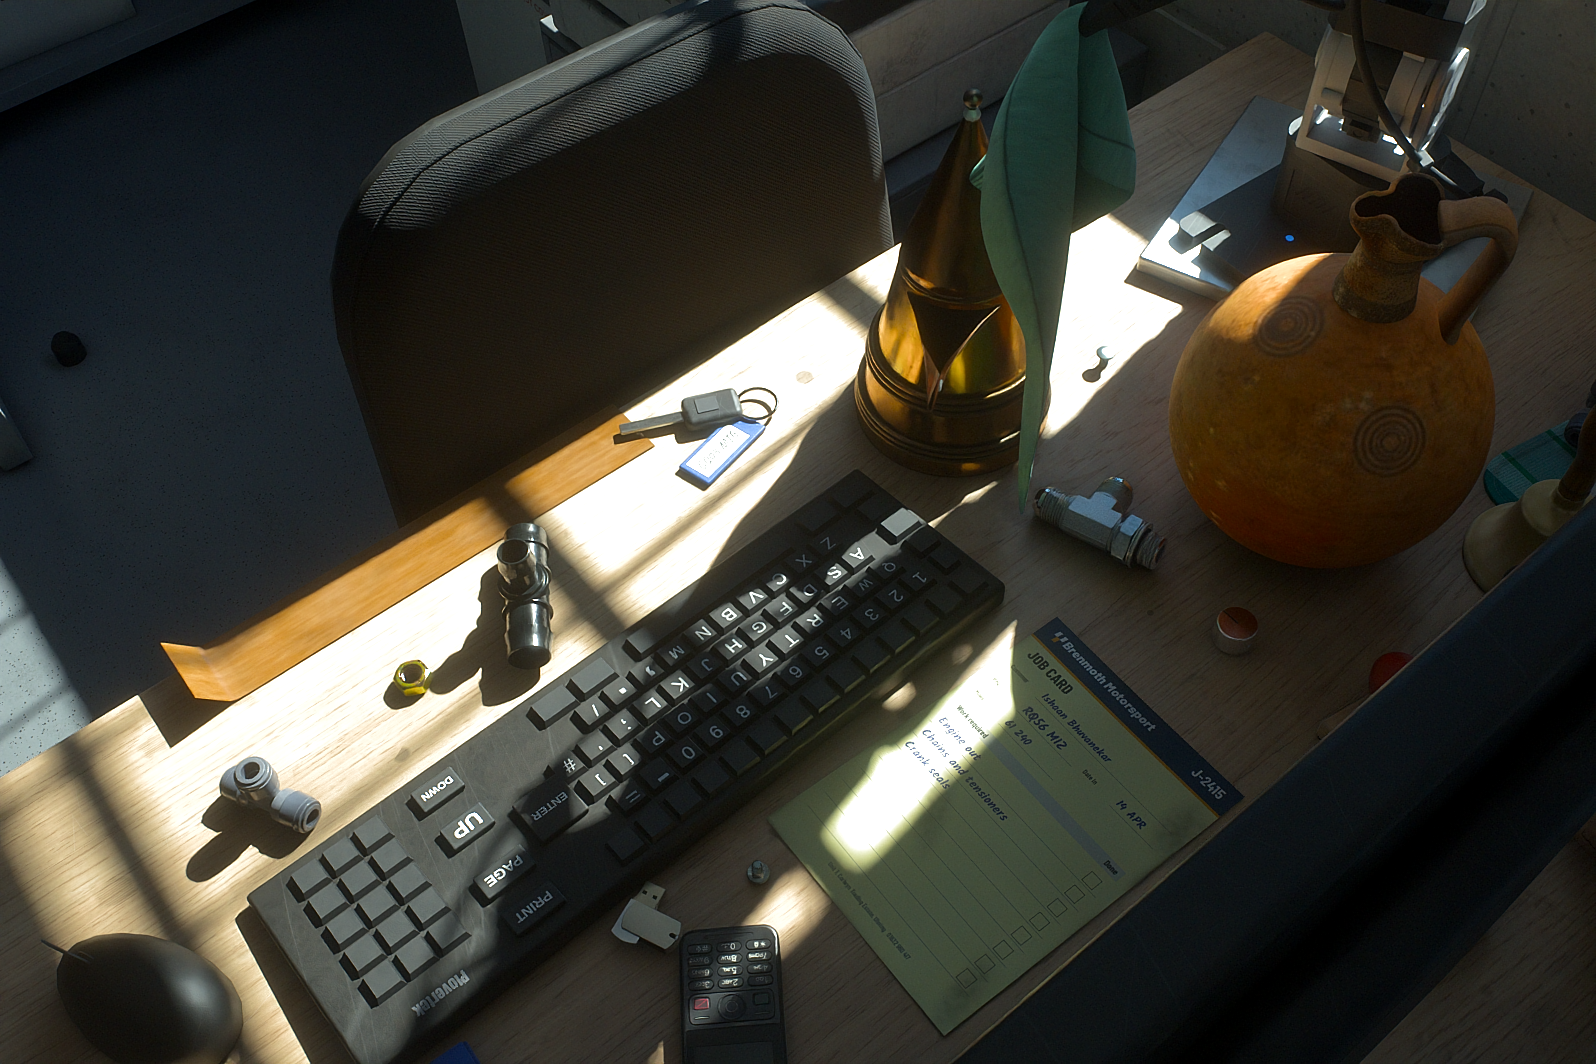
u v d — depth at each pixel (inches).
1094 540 34.34
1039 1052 11.12
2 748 66.10
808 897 29.95
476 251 32.93
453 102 93.41
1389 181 37.13
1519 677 12.93
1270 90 45.18
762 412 37.88
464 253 32.74
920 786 31.32
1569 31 40.43
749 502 36.13
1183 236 40.24
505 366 35.61
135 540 73.02
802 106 36.48
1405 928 13.42
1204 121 44.36
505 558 33.10
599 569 35.08
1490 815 14.04
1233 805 30.73
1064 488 36.04
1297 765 12.54
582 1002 28.81
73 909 30.34
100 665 68.61
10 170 91.24
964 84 48.42
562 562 35.25
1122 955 11.55
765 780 31.08
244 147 91.55
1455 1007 28.06
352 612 34.54
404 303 32.50
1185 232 40.08
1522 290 39.61
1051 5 48.80
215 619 69.95
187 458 76.14
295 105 93.94
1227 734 31.82
